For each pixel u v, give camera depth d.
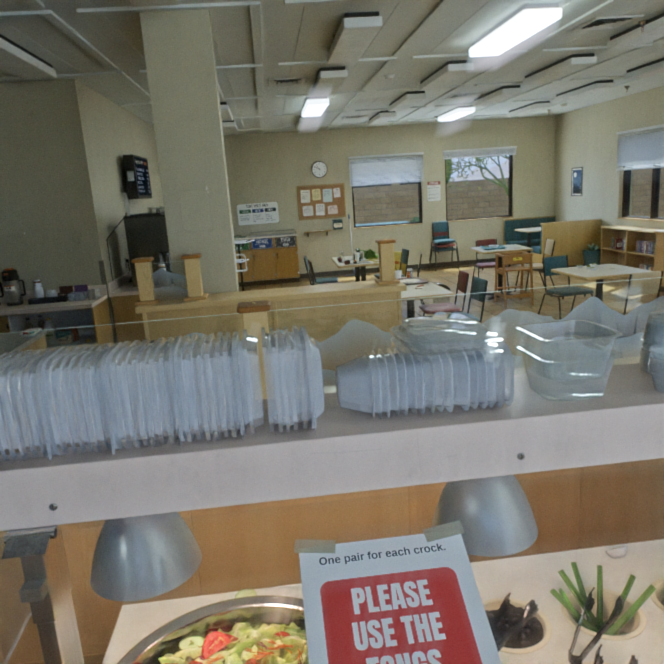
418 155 12.760
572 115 12.157
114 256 6.789
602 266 6.898
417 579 0.710
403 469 0.802
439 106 9.826
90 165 6.166
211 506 0.786
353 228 12.962
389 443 0.791
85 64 5.323
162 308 3.992
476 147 12.843
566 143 12.496
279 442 0.778
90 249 6.249
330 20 4.474
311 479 0.792
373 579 0.711
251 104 8.341
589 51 6.298
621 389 0.881
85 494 0.765
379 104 9.245
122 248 7.187
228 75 6.236
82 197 6.130
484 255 13.378
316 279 9.576
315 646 0.655
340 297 4.136
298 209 12.737
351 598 0.694
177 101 4.047
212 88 4.051
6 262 6.196
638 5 4.648
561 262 7.495
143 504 0.776
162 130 4.078
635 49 6.283
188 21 3.947
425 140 12.706
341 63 6.035
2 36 4.271
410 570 0.718
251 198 12.615
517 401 0.863
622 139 10.489
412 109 10.155
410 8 4.311
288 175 12.587
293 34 4.798
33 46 4.620
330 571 0.719
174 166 4.136
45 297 6.082
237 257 12.261
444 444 0.800
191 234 4.246
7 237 6.143
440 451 0.801
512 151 13.014
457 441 0.800
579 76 7.891
